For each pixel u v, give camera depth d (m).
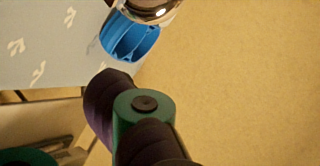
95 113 0.119
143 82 0.709
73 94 0.751
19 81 0.371
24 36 0.345
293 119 0.624
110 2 0.214
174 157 0.094
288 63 0.634
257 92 0.645
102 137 0.117
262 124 0.639
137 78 0.713
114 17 0.435
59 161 0.506
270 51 0.644
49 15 0.358
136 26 0.481
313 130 0.613
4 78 0.351
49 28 0.368
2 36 0.322
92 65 0.471
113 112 0.110
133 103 0.111
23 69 0.367
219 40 0.672
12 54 0.343
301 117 0.621
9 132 0.441
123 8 0.342
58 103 0.497
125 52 0.476
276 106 0.634
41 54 0.378
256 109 0.644
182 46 0.692
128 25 0.431
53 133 0.527
